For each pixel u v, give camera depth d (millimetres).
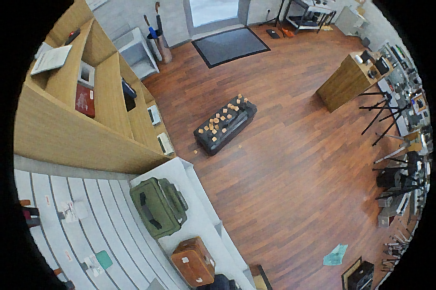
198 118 1594
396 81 1369
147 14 1073
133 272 441
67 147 333
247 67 1728
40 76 236
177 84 1675
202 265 639
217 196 1451
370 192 1432
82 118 298
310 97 1666
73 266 184
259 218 1410
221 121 1249
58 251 164
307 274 1247
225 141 1313
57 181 309
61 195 305
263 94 1656
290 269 1278
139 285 407
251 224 1399
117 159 662
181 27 1504
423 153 1162
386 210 1254
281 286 1226
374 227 1316
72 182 394
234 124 1223
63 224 253
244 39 1830
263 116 1605
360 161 1518
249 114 1266
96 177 599
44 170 264
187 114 1603
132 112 1078
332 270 1229
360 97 1714
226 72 1708
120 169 803
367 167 1502
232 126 1220
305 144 1553
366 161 1518
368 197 1420
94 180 549
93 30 463
